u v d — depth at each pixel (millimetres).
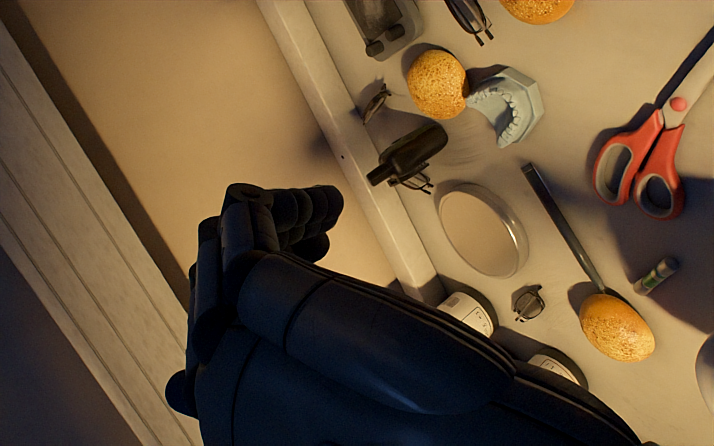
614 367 638
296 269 131
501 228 633
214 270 162
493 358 118
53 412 642
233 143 739
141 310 629
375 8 599
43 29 635
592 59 459
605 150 480
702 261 479
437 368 116
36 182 580
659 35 408
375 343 120
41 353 636
